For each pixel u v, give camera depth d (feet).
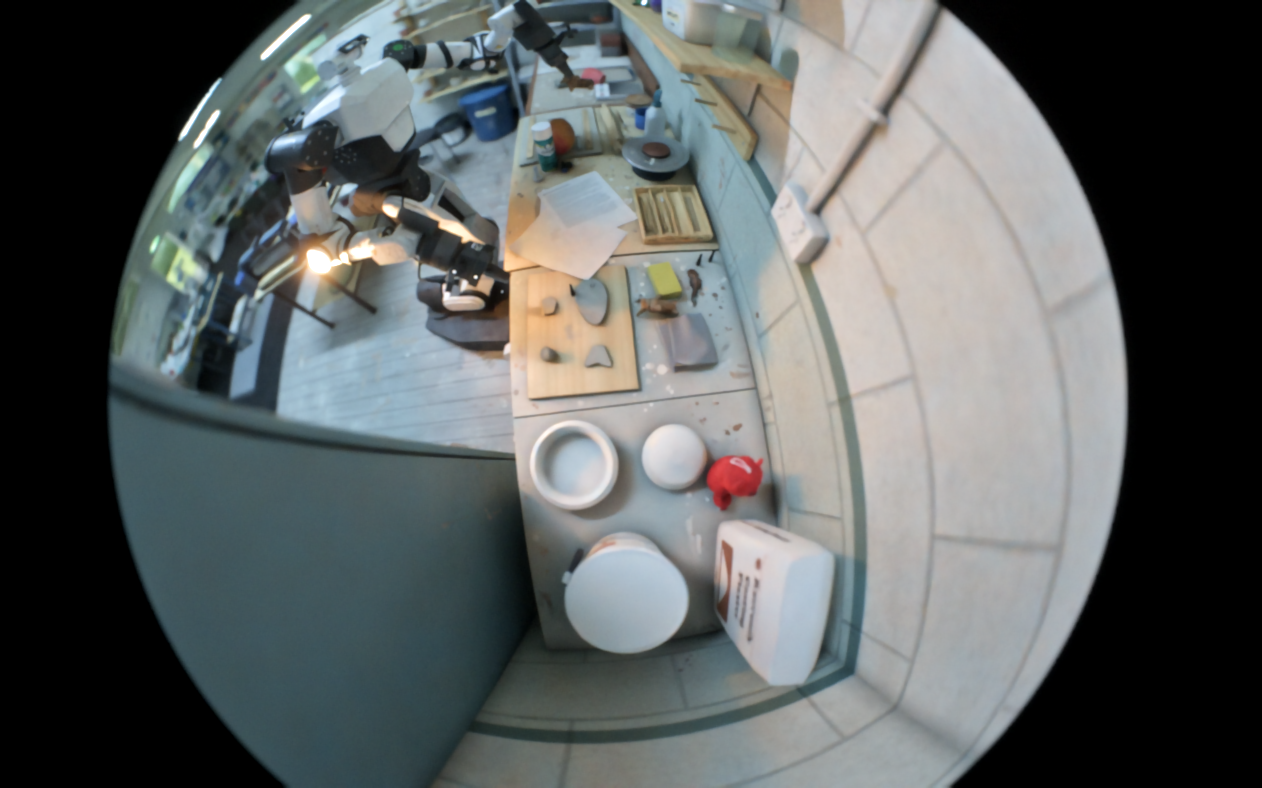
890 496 1.025
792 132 1.170
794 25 0.609
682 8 0.778
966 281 0.534
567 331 2.473
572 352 2.437
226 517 0.312
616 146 2.870
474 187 5.903
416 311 5.247
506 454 2.808
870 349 1.122
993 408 0.493
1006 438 0.433
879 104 0.519
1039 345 0.274
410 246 1.667
